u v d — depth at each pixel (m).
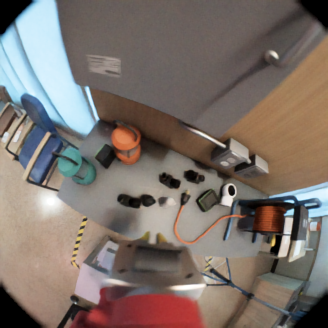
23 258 0.481
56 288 0.525
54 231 0.855
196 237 0.481
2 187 0.659
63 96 0.589
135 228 0.441
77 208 0.404
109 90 0.203
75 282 0.688
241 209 0.577
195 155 0.562
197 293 0.073
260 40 0.059
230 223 0.518
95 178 0.465
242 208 0.581
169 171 0.552
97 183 0.461
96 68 0.155
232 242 0.505
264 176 0.485
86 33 0.089
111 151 0.436
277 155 0.331
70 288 0.617
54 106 0.744
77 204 0.409
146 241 0.155
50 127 0.606
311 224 0.631
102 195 0.451
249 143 0.355
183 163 0.581
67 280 0.658
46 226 0.835
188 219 0.502
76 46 0.109
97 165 0.483
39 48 0.207
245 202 0.525
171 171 0.555
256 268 1.206
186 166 0.579
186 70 0.132
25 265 0.445
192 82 0.146
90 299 0.316
